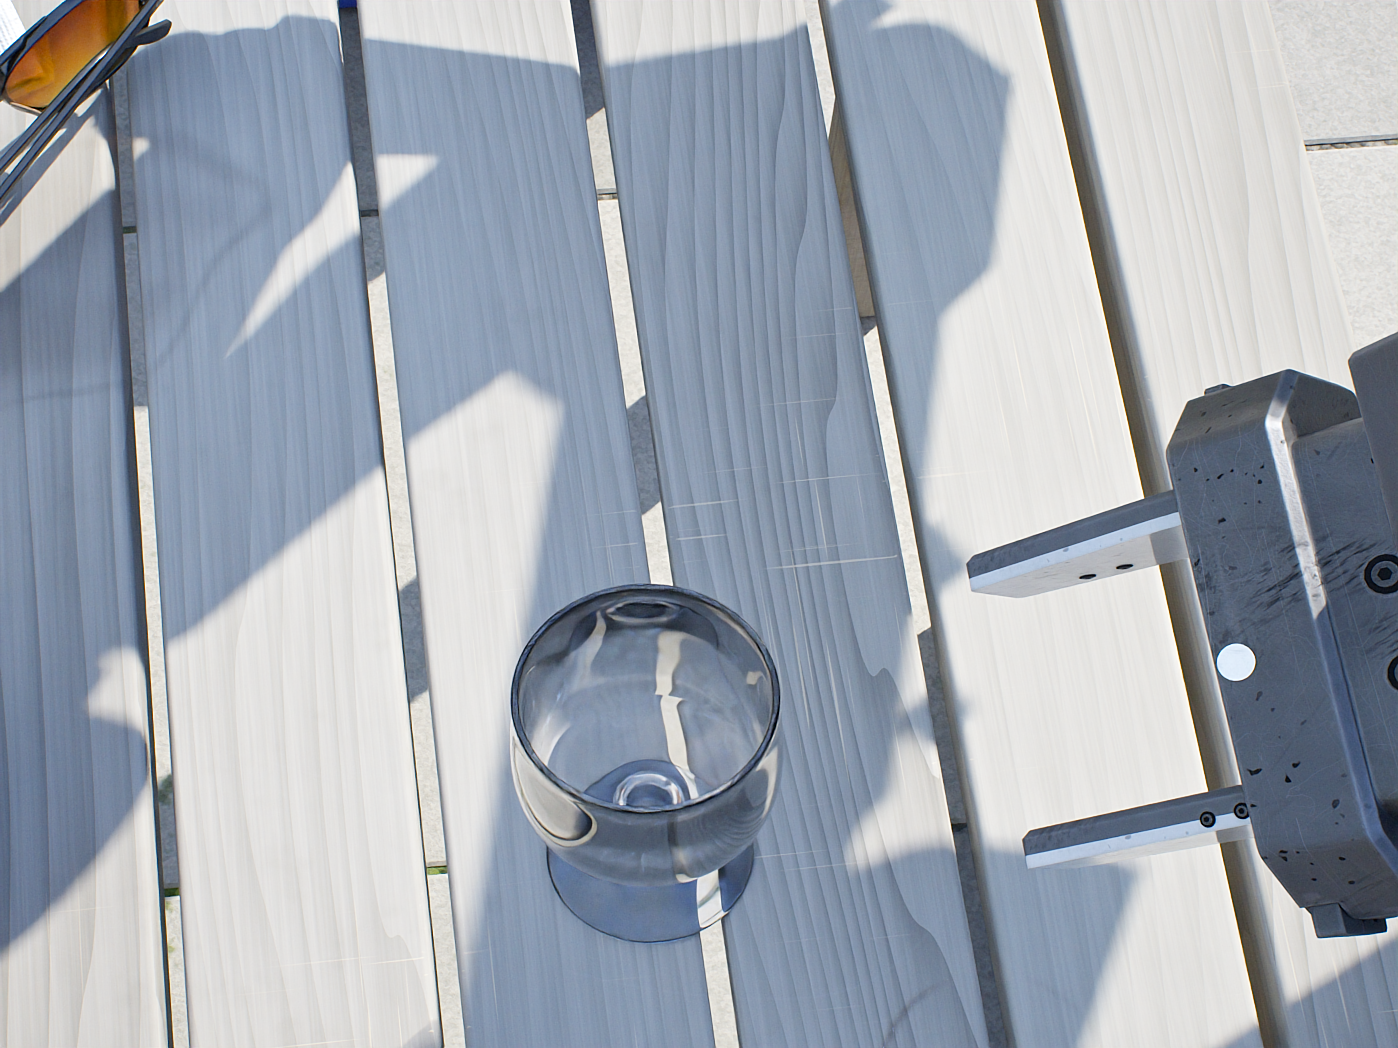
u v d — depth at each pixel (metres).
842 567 0.682
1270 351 0.708
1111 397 0.702
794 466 0.692
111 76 0.749
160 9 0.742
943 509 0.688
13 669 0.667
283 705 0.664
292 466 0.689
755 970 0.641
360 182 1.543
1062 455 0.695
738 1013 0.638
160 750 1.410
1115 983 0.642
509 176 0.723
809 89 0.736
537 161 0.725
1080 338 0.708
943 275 0.714
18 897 0.645
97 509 0.684
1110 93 0.737
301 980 0.638
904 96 0.735
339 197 0.720
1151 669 0.673
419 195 0.721
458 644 0.672
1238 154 0.731
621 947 0.643
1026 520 0.688
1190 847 0.477
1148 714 0.668
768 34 0.742
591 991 0.638
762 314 0.709
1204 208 0.724
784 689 0.669
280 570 0.678
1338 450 0.429
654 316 0.708
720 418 0.697
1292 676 0.426
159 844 0.665
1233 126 0.734
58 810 0.653
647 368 0.703
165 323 0.704
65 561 0.678
